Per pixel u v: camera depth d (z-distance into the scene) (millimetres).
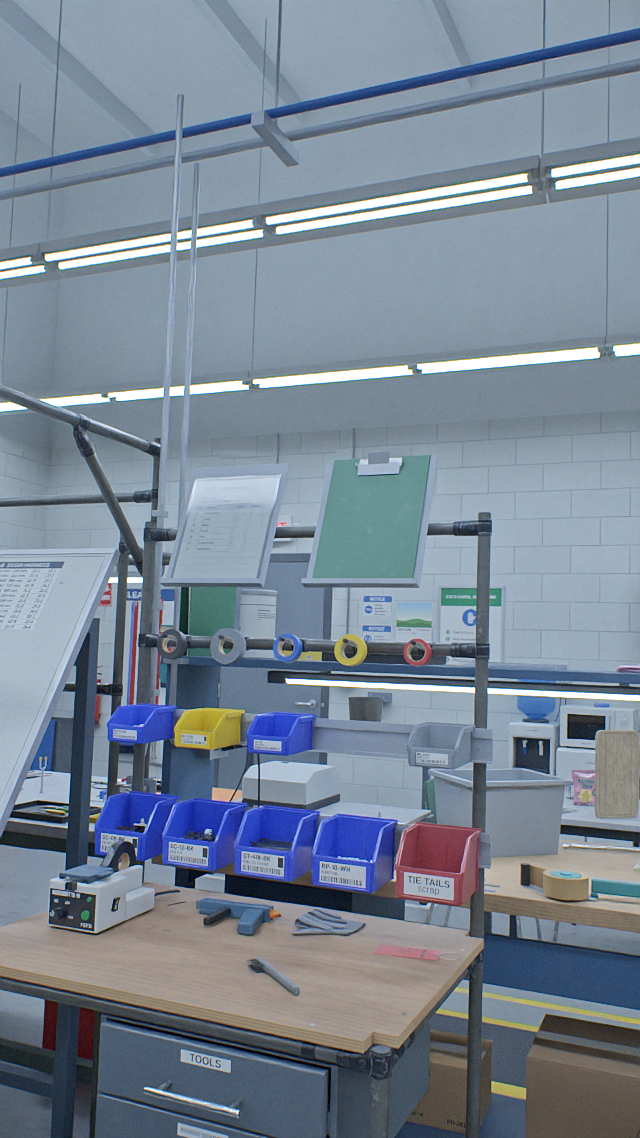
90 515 8399
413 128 7578
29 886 5442
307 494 7570
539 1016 3729
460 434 7109
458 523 1992
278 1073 1422
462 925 4946
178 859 2030
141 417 8373
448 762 1814
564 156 3599
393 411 7427
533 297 7063
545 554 6777
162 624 7981
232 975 1629
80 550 2399
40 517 8516
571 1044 2369
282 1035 1422
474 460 7048
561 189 3753
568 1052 2320
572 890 2226
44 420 8688
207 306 8203
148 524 2301
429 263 7419
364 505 2058
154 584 2392
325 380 6471
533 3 6624
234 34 6808
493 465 6987
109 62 7457
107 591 8249
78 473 8493
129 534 2323
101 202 8768
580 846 2837
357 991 1572
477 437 7055
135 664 8052
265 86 7374
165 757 2698
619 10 6667
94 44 7239
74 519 8465
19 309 8382
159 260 4534
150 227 4340
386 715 7142
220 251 4404
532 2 6614
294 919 1978
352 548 2020
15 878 5614
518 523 6875
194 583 2117
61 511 8530
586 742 6083
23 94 7934
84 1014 3151
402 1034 1410
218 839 2001
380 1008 1500
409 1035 1464
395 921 1988
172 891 2130
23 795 3200
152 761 7899
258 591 2710
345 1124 1433
